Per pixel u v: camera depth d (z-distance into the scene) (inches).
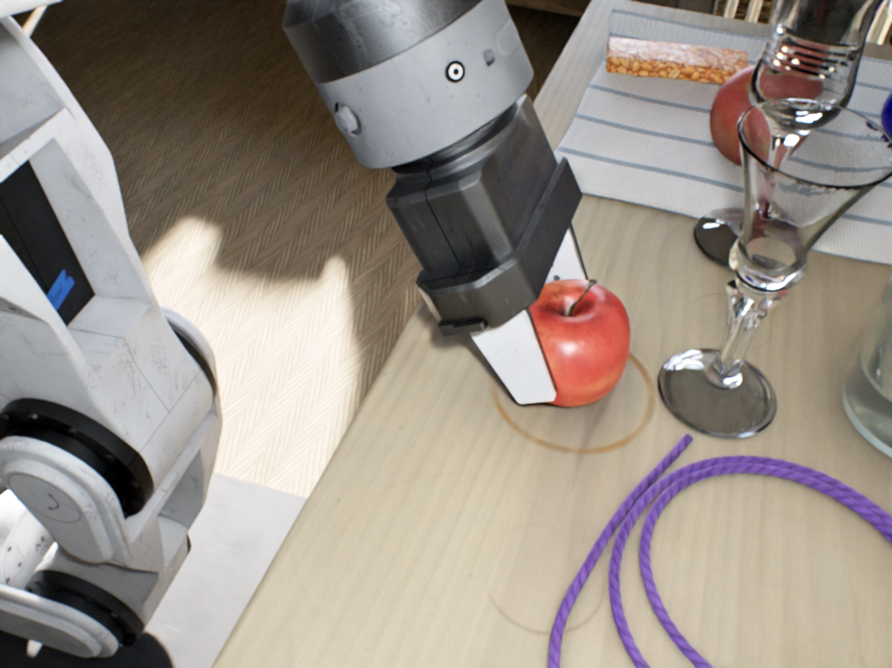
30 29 101.82
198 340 30.30
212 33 102.23
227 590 43.40
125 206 77.24
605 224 21.90
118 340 25.82
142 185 79.63
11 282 21.74
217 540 45.45
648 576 14.51
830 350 18.81
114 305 27.10
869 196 23.02
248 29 103.22
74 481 25.93
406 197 14.08
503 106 13.21
